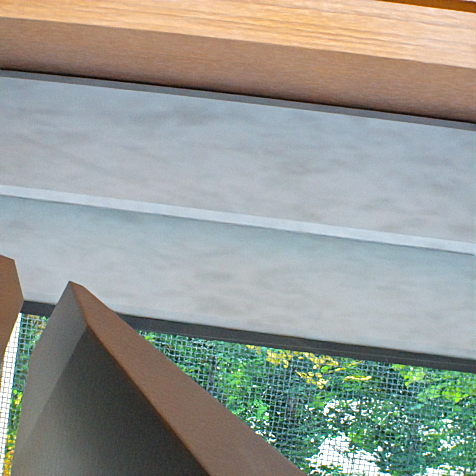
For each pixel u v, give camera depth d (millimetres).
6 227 257
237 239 253
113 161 243
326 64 202
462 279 249
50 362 101
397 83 210
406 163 238
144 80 242
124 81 247
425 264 249
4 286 92
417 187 237
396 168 238
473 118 235
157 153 242
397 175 238
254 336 253
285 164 240
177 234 254
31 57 231
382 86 215
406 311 249
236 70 219
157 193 241
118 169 242
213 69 221
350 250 251
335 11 164
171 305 253
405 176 238
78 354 92
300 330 251
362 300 250
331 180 239
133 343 92
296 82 223
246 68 215
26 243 257
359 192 238
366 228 238
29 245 257
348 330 250
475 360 250
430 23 163
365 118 239
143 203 242
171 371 88
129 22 189
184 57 212
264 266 252
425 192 237
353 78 211
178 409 78
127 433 78
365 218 238
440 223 236
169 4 173
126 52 214
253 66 213
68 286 106
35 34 207
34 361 108
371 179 238
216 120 241
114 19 188
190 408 79
